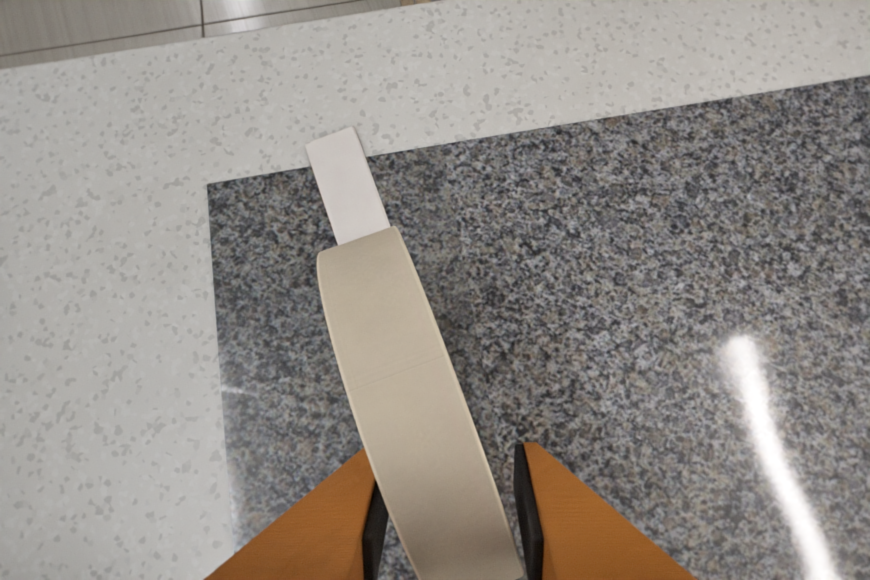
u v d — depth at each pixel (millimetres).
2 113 206
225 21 1171
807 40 213
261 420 176
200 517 170
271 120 205
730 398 178
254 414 177
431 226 193
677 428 175
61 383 180
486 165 199
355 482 110
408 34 214
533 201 195
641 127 202
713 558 166
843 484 171
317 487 108
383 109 206
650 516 169
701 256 190
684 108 204
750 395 178
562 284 187
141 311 187
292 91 208
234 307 186
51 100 207
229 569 86
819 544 166
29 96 208
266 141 203
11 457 175
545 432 175
